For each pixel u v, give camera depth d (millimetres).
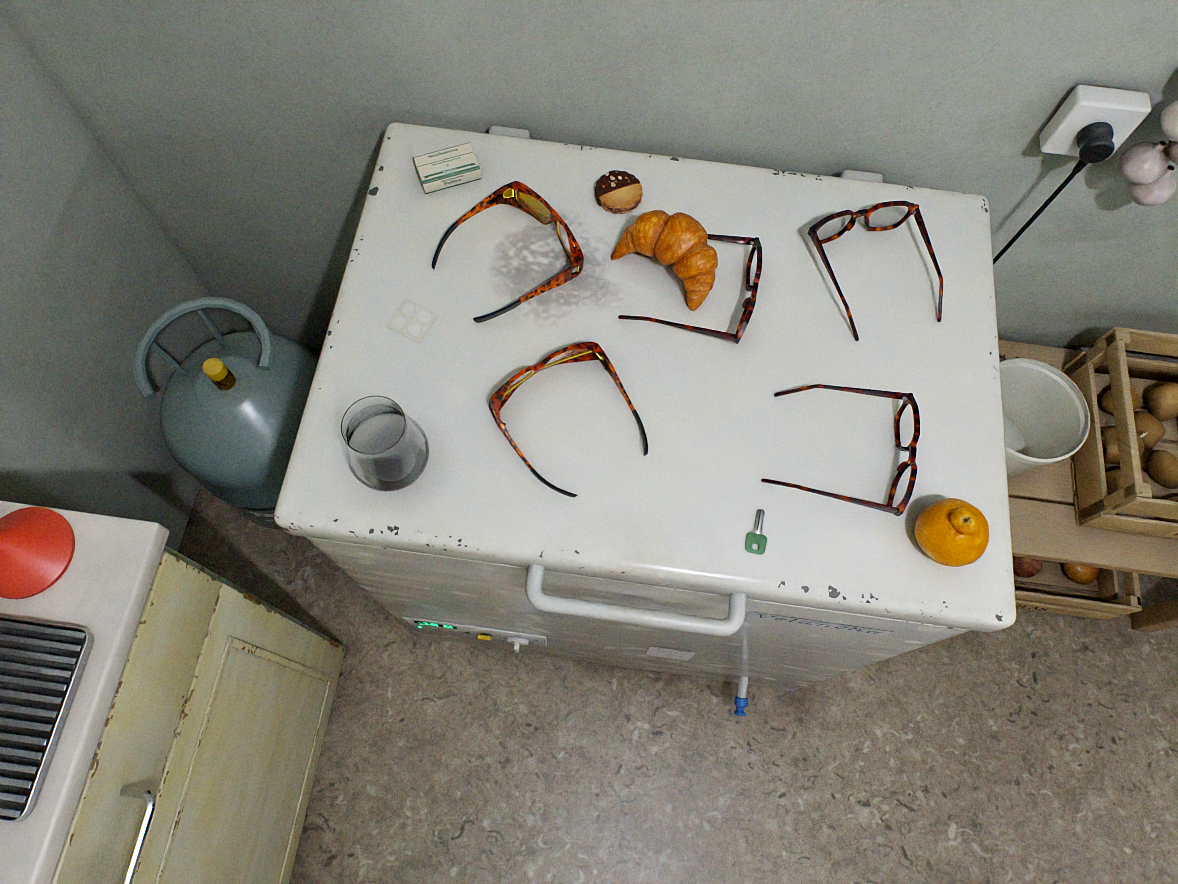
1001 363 1237
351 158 1238
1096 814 1555
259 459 1347
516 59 1021
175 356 1595
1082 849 1532
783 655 1220
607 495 879
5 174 1108
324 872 1488
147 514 1572
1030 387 1287
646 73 1013
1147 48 889
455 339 946
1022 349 1419
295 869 1489
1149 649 1676
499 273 982
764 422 916
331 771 1552
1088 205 1119
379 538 864
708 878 1499
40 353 1221
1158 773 1586
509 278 979
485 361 936
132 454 1495
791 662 1271
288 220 1412
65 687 749
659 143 1121
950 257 1006
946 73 954
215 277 1629
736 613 855
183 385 1359
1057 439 1264
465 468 887
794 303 976
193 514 1736
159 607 851
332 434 898
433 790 1544
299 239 1462
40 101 1153
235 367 1343
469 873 1493
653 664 1512
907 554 862
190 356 1409
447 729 1586
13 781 718
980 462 903
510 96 1079
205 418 1326
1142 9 849
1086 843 1536
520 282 977
